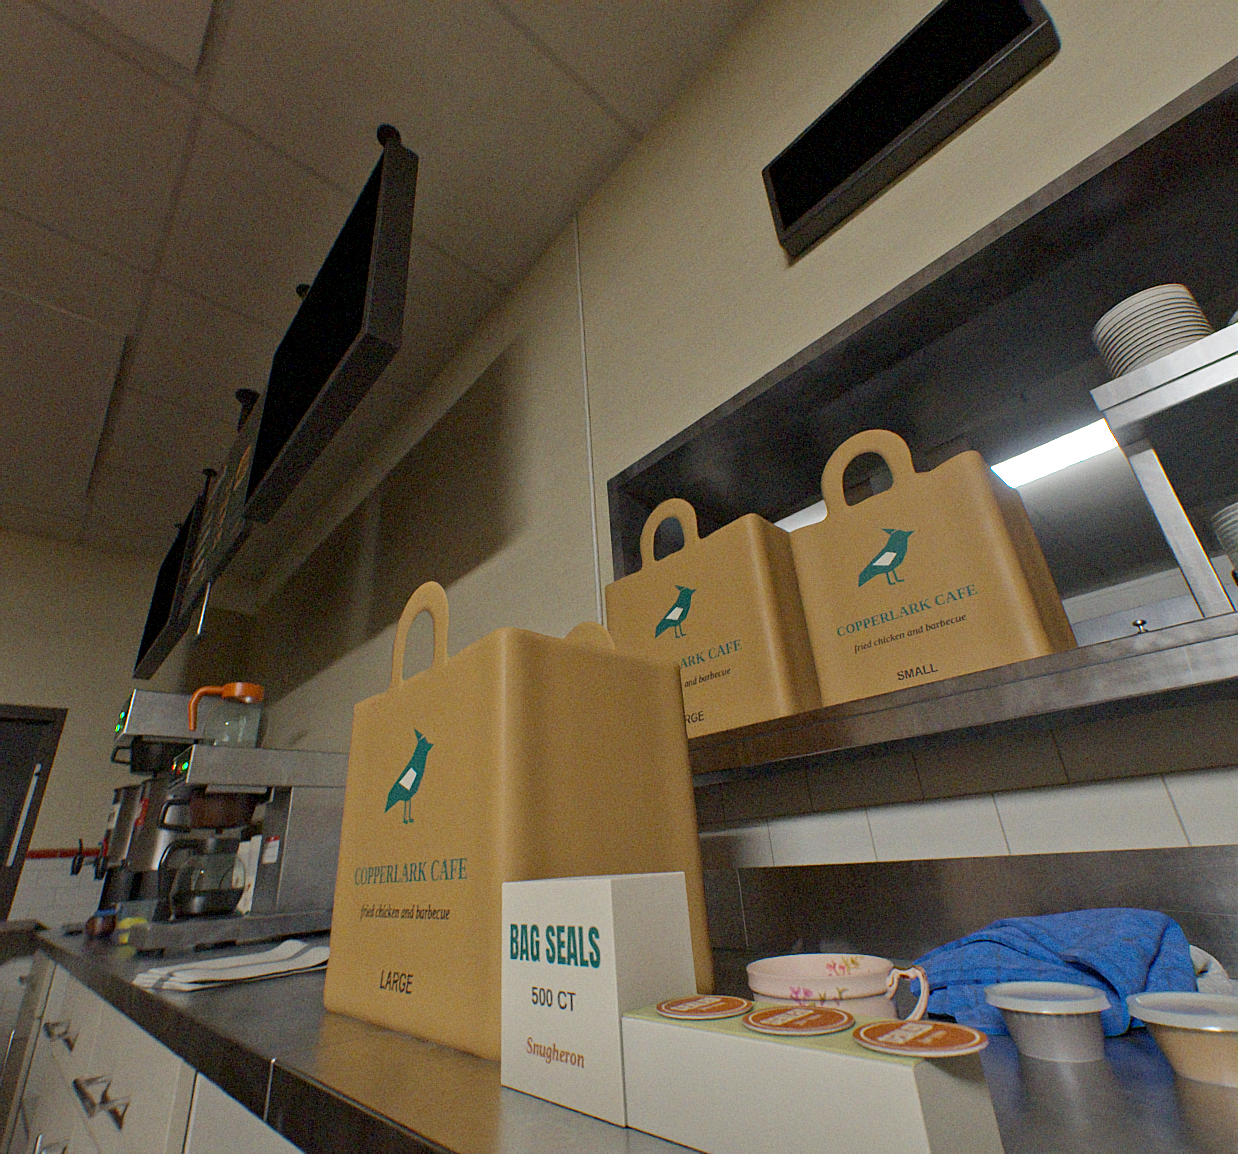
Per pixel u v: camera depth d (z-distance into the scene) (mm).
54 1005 1931
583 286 1673
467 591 1766
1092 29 820
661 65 1473
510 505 1695
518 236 1850
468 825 522
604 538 1350
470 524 1850
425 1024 497
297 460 1499
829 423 1215
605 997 336
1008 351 1065
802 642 914
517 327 1922
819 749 735
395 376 2337
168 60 1394
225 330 2097
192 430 2543
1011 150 865
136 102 1477
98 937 2001
